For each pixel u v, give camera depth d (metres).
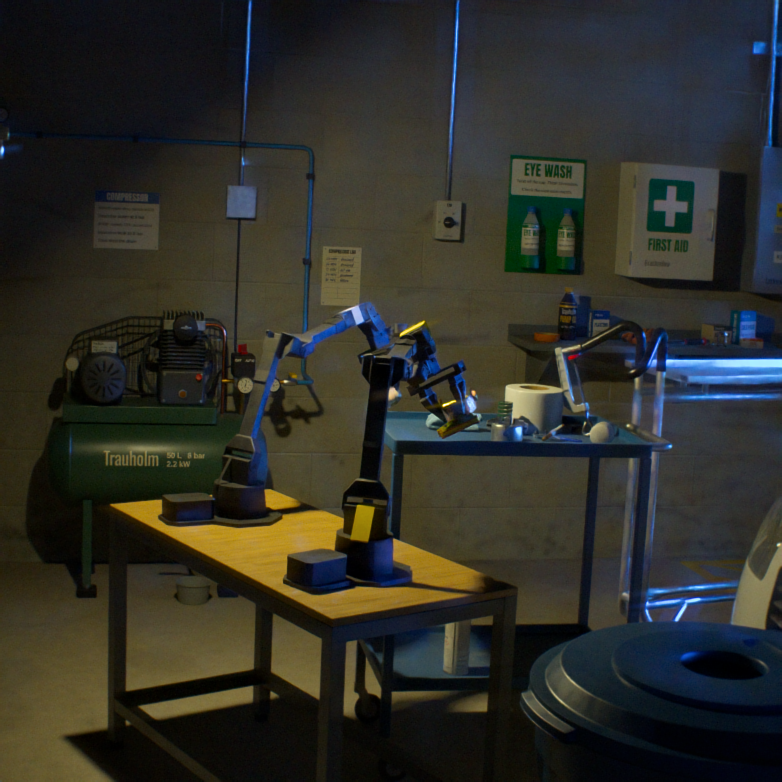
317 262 5.311
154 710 3.835
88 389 4.772
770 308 5.773
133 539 5.285
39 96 4.997
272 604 2.861
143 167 5.117
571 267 5.452
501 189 5.440
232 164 5.191
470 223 5.429
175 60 5.093
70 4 4.980
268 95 5.188
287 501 3.635
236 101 5.163
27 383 5.119
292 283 5.301
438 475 5.530
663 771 1.808
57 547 5.222
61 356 5.136
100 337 4.878
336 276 5.331
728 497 5.840
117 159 5.092
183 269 5.199
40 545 5.206
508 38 5.369
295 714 3.875
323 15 5.196
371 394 3.026
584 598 3.900
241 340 5.284
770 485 5.880
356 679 3.812
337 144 5.271
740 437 5.816
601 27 5.450
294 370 5.344
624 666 2.032
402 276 5.394
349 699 4.014
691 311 5.691
